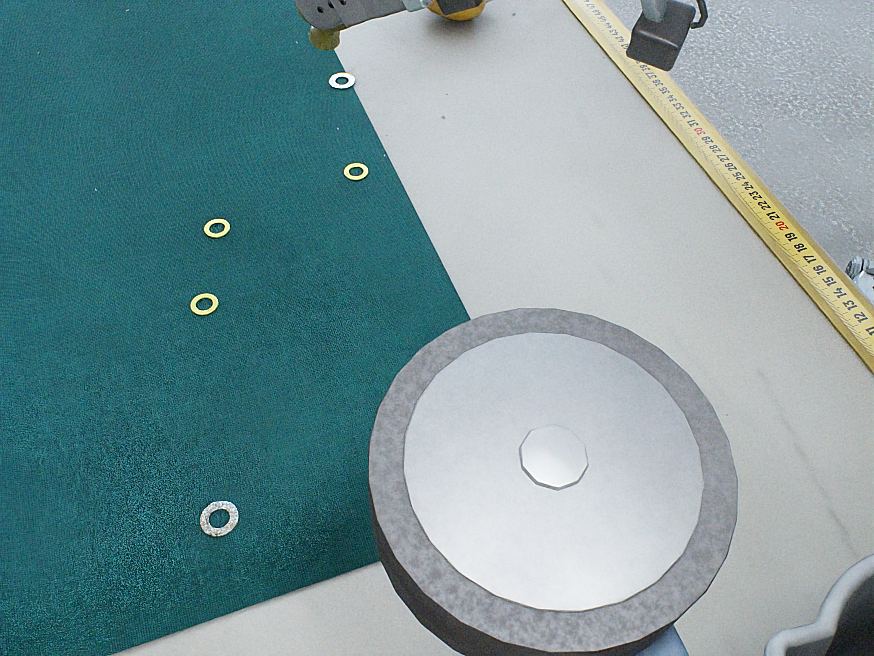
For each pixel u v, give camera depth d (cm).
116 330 49.6
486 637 13.0
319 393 47.0
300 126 60.9
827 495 43.4
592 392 15.2
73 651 38.2
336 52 66.6
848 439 45.4
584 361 15.5
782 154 186.7
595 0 70.7
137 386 47.2
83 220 55.1
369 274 52.3
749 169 58.1
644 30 38.7
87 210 55.6
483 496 14.0
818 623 29.9
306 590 40.4
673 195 56.8
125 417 46.0
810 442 45.3
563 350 15.6
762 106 196.8
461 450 14.5
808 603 40.0
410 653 38.6
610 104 62.7
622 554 13.6
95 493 43.2
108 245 53.7
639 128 61.0
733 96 199.1
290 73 64.7
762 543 41.8
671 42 38.5
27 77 64.1
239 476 43.9
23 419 45.3
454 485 14.1
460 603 13.1
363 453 44.7
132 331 49.6
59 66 65.1
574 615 13.1
